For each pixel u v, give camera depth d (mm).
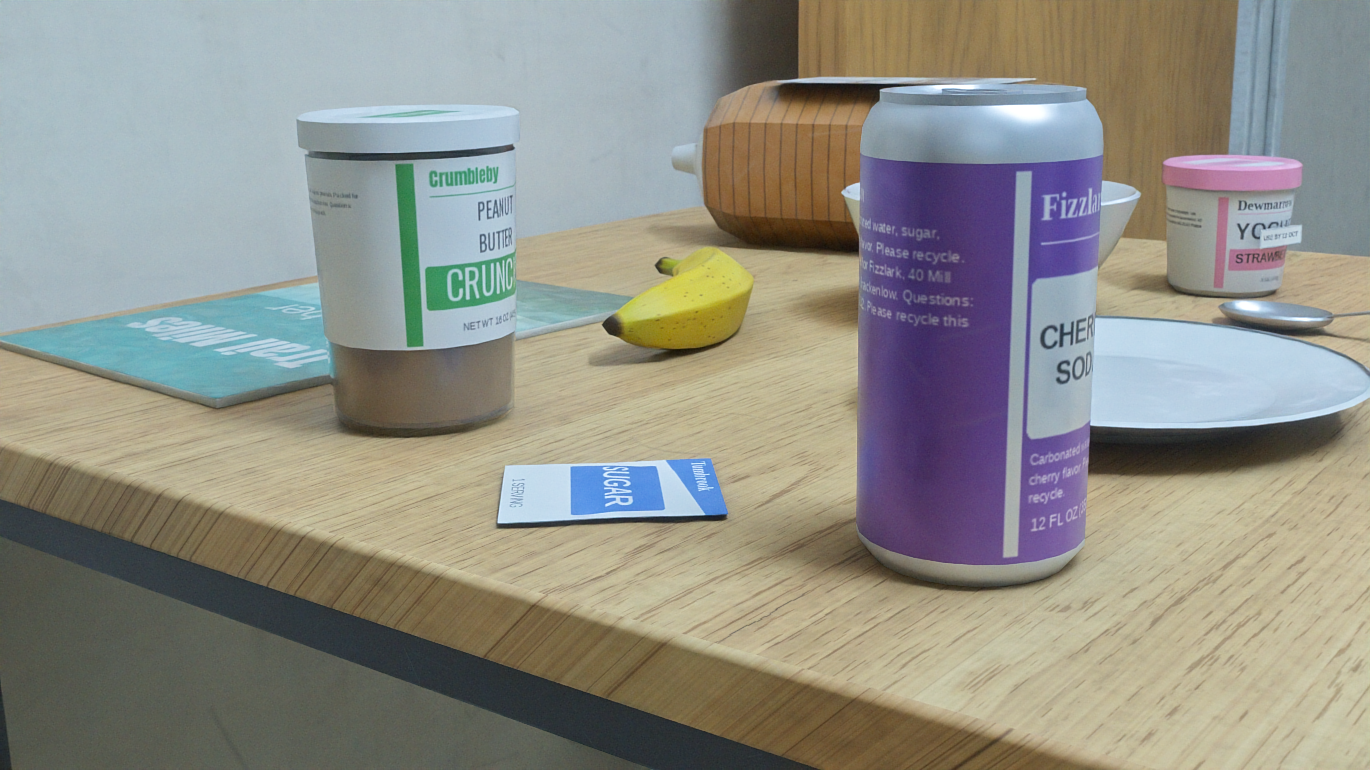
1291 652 379
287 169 975
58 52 843
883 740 360
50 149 846
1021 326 404
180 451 570
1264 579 427
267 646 1013
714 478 519
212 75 922
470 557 454
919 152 400
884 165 410
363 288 568
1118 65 1607
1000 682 365
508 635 433
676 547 460
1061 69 1497
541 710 484
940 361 409
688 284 709
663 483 512
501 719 1208
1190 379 615
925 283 406
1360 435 565
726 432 583
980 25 1352
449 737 1163
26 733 881
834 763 371
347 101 1006
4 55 819
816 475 528
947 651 383
